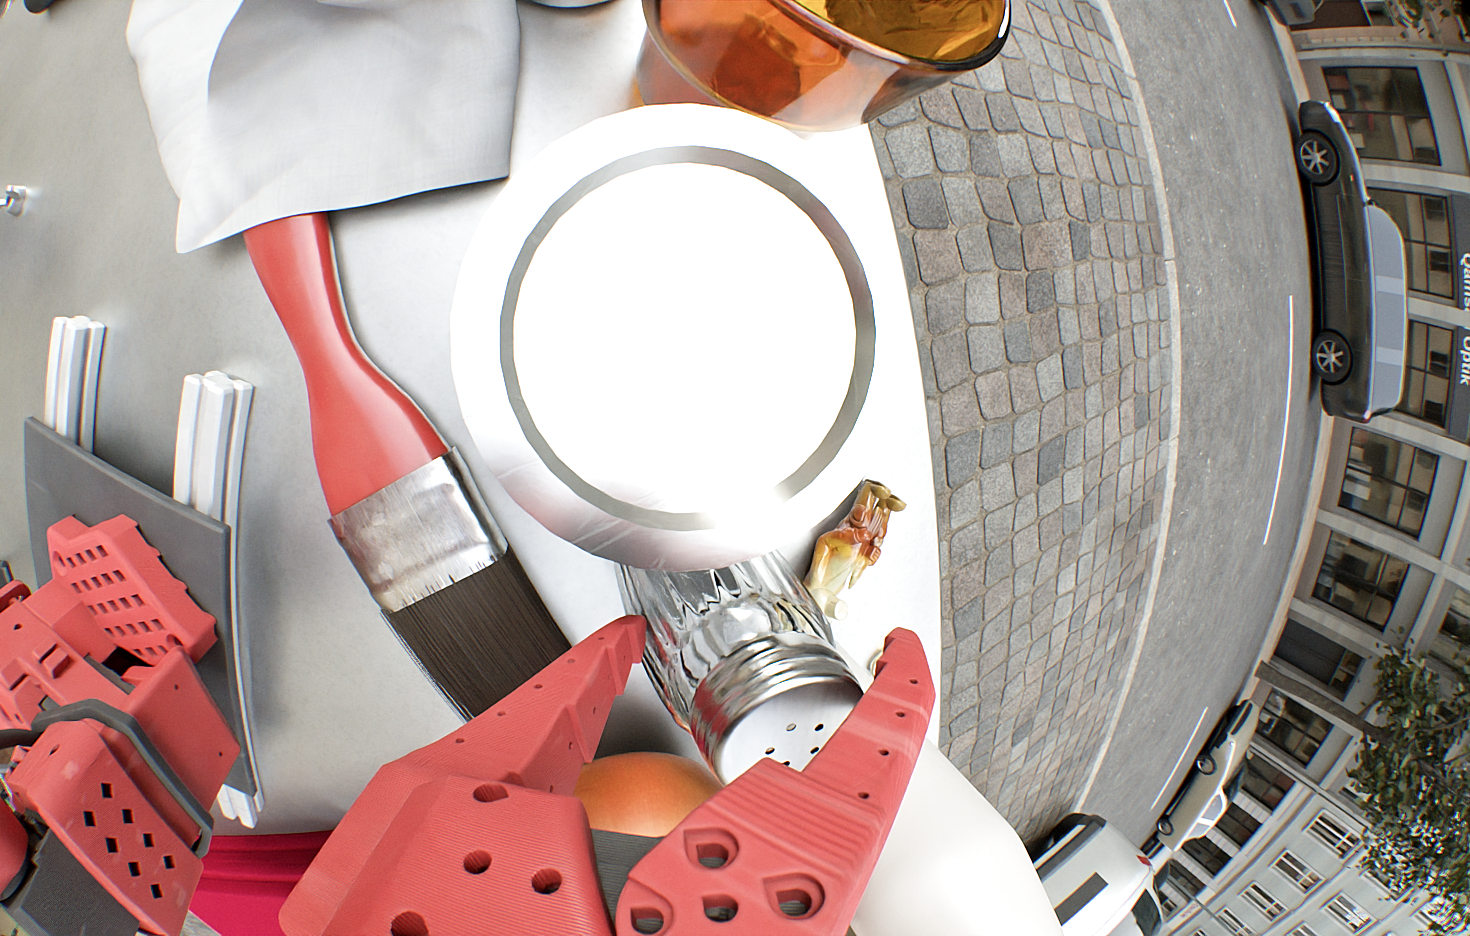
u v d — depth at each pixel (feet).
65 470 0.223
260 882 0.399
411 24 0.309
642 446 0.304
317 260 0.346
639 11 0.397
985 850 0.299
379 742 0.533
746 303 0.299
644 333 0.286
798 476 0.337
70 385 0.222
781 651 0.307
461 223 0.421
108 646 0.239
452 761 0.204
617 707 0.628
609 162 0.236
